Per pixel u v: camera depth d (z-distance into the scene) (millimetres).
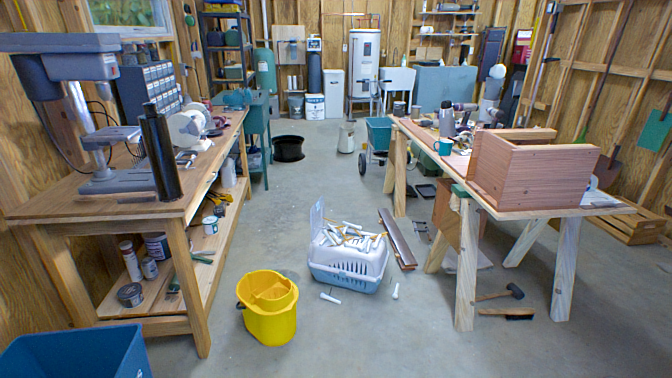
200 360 1594
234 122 2305
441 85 5924
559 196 1374
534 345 1681
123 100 1919
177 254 1315
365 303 1933
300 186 3379
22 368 1111
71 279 1361
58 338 1132
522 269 2218
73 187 1344
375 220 2781
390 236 2459
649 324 1806
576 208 1414
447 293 2011
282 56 5833
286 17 5660
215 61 4385
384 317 1840
